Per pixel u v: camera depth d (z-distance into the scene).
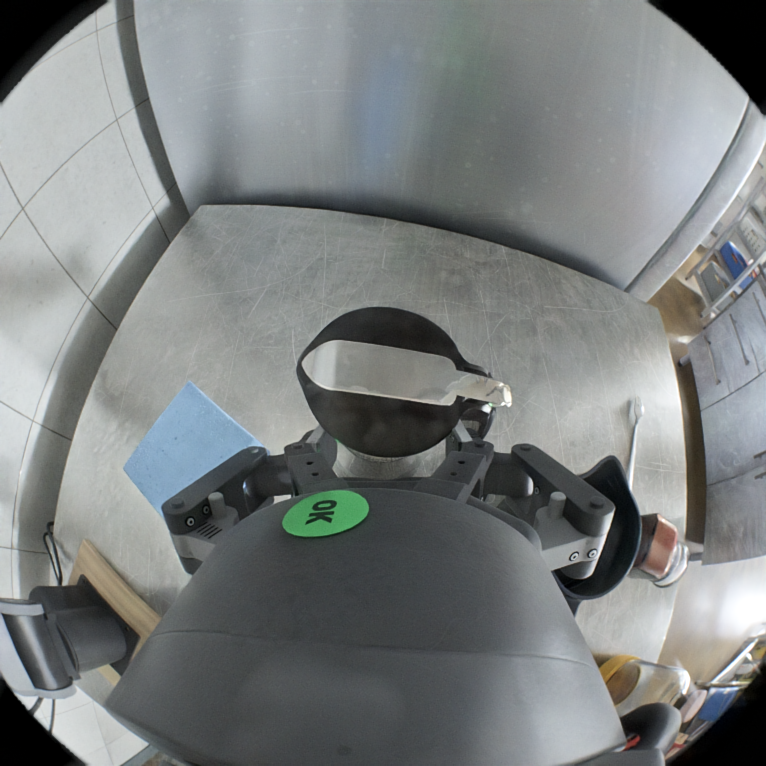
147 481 0.215
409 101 0.266
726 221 1.746
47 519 0.283
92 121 0.194
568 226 0.367
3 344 0.195
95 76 0.135
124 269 0.409
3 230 0.141
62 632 0.109
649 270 0.374
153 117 0.306
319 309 0.345
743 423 0.827
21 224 0.168
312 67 0.232
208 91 0.250
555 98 0.210
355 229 0.398
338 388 0.154
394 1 0.142
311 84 0.254
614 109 0.187
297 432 0.293
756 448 0.705
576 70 0.165
